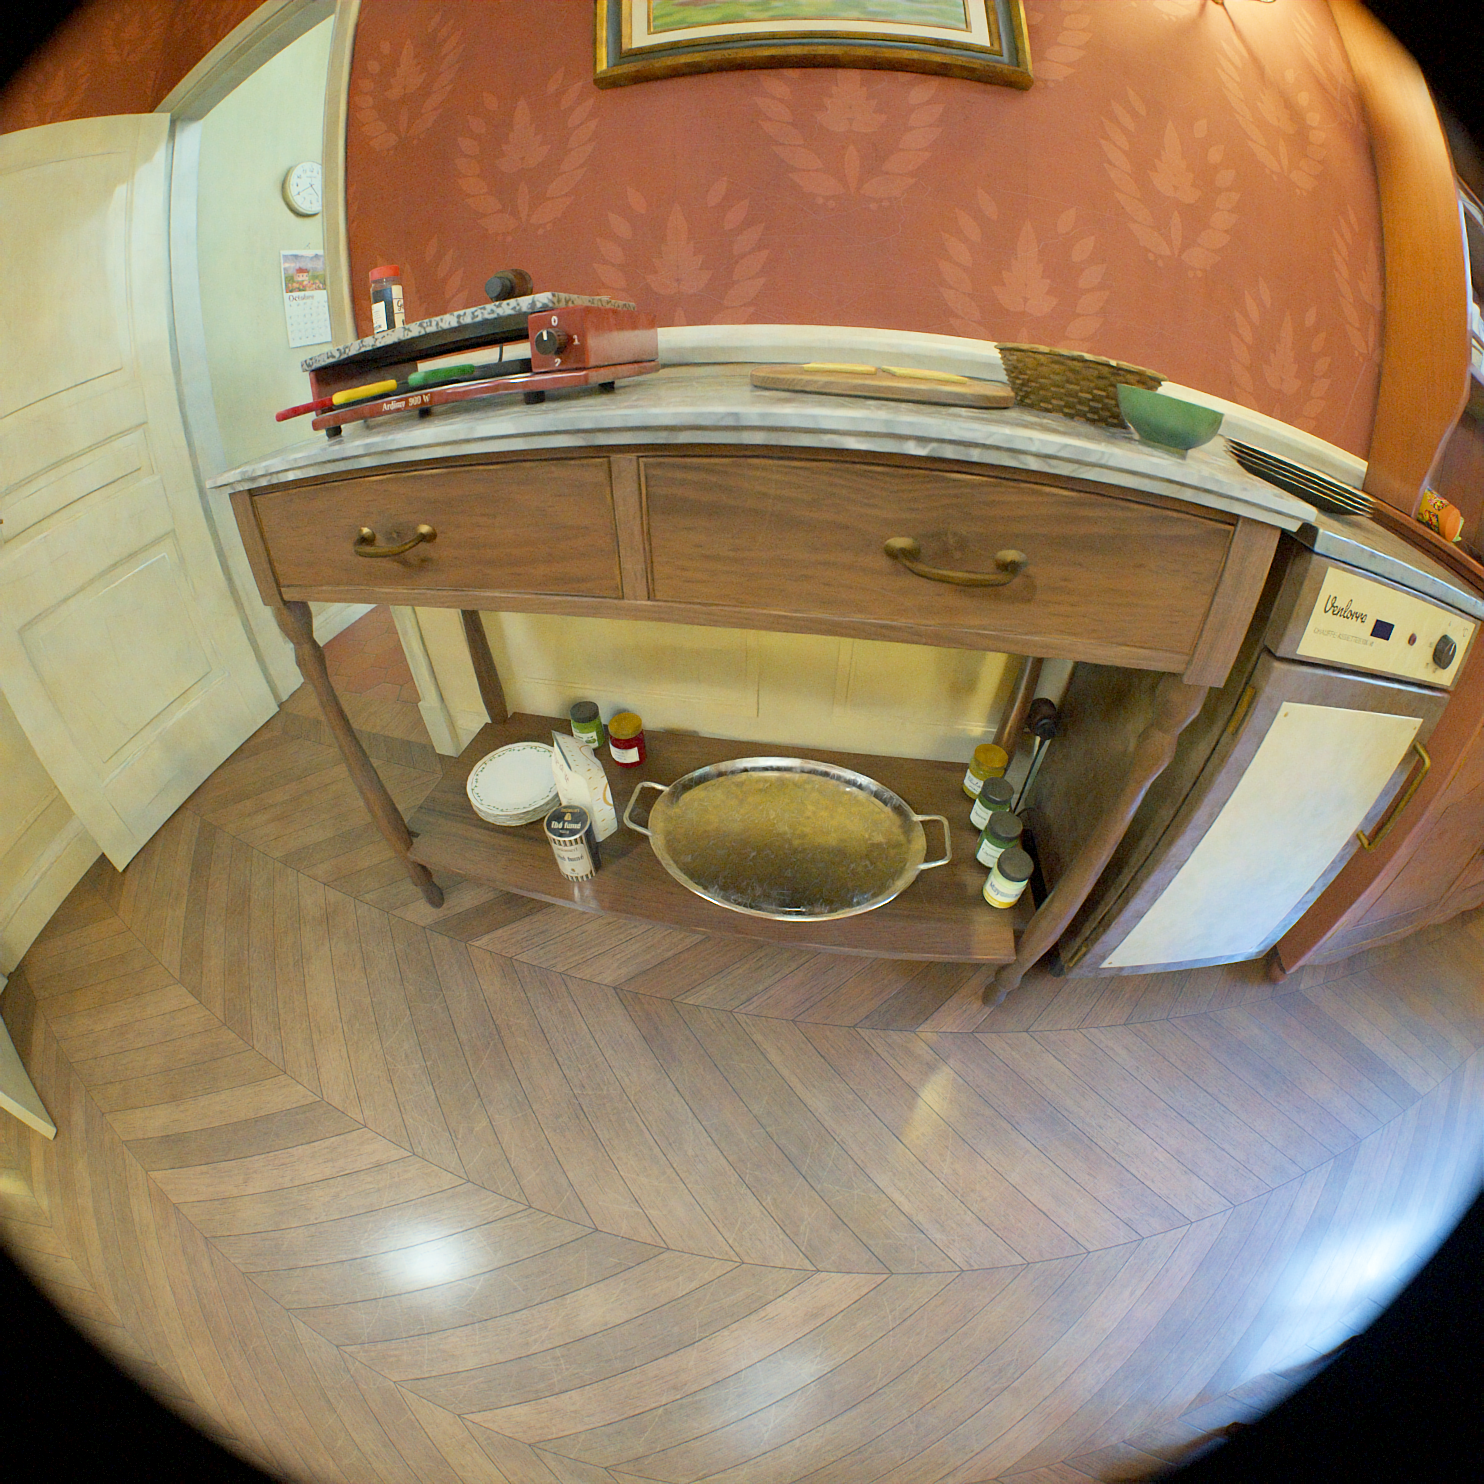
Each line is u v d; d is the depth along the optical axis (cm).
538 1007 82.3
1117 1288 29.3
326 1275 32.5
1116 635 40.1
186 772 116.1
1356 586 30.5
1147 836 58.9
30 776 68.2
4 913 48.6
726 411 35.8
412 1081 67.0
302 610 62.4
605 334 47.2
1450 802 32.4
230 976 74.9
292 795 122.7
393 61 48.2
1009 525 37.9
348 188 64.8
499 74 52.0
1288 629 35.7
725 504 42.0
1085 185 48.7
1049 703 95.9
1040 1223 44.1
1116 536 35.9
